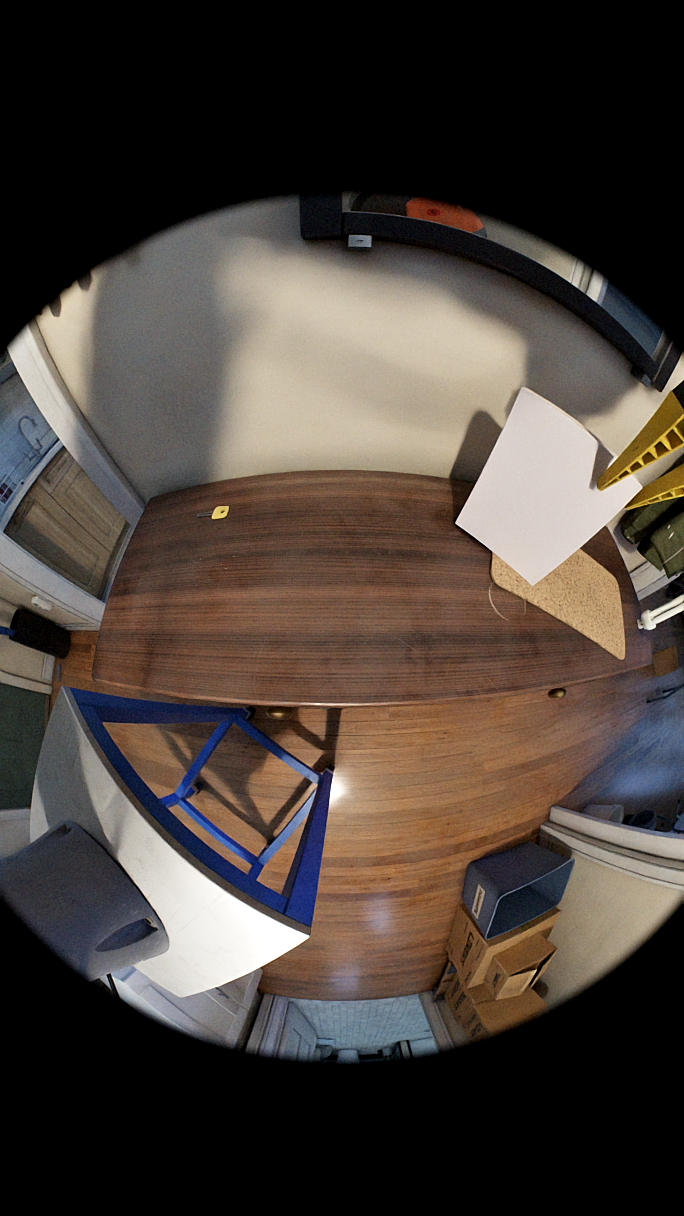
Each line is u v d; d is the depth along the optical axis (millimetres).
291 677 222
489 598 250
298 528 277
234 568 260
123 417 169
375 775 882
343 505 290
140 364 110
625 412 96
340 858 752
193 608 244
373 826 806
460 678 222
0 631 442
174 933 86
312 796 680
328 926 595
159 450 246
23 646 693
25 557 421
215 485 311
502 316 75
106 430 174
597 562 279
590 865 327
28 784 461
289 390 204
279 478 310
